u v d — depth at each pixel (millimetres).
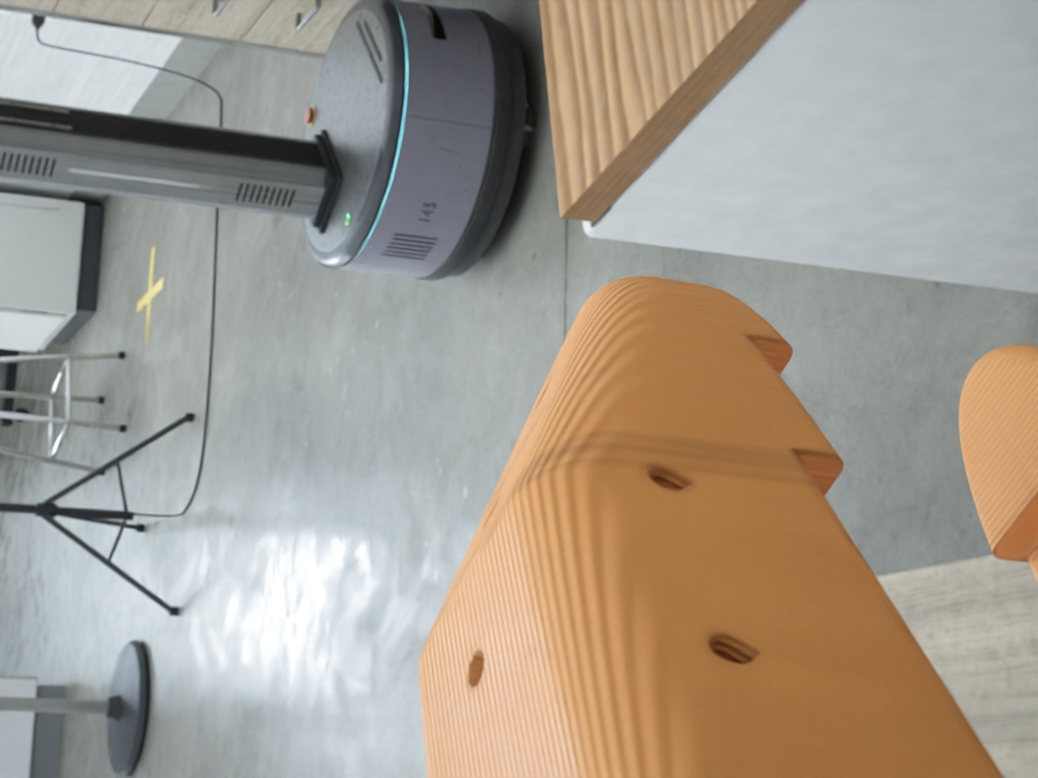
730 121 1035
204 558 5095
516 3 3530
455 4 3831
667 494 73
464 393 3528
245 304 5030
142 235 6342
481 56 3327
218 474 5069
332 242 3445
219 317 5265
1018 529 100
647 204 1113
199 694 4972
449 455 3559
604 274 3041
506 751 68
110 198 6938
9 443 8391
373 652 3805
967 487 2117
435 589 3540
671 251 2838
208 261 5460
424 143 3258
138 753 5459
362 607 3897
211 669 4895
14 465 8191
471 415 3483
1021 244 1186
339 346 4250
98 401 6582
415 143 3253
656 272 2875
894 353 2278
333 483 4169
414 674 3585
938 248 1184
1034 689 494
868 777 62
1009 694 503
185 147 3383
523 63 3462
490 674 71
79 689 6372
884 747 64
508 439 3313
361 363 4095
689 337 85
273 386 4693
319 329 4402
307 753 4105
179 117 6045
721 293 93
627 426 76
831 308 2417
